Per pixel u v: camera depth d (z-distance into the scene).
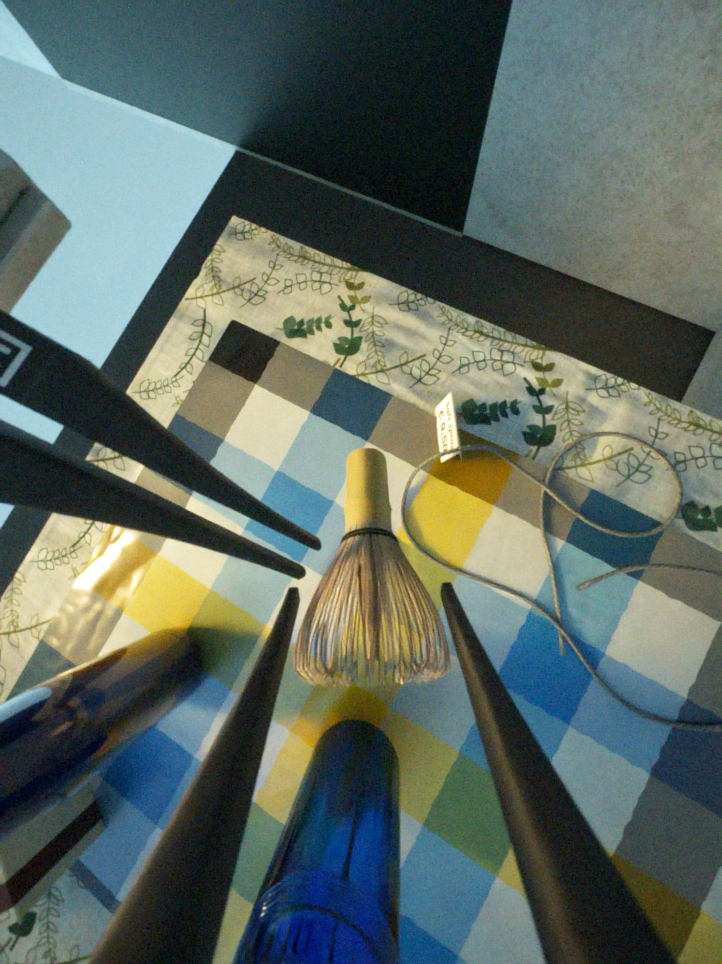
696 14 0.515
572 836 0.052
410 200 1.065
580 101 0.666
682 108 0.607
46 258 0.091
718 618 0.232
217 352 0.303
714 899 0.213
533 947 0.220
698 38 0.533
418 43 0.711
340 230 1.145
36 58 1.331
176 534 0.099
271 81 0.943
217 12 0.852
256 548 0.111
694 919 0.213
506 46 0.648
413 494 0.267
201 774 0.062
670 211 0.753
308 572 0.268
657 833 0.220
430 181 0.974
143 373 0.310
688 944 0.211
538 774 0.060
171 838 0.053
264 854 0.245
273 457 0.284
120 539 0.290
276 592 0.269
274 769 0.252
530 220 0.929
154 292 1.197
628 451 0.254
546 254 0.997
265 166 1.213
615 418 0.258
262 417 0.290
